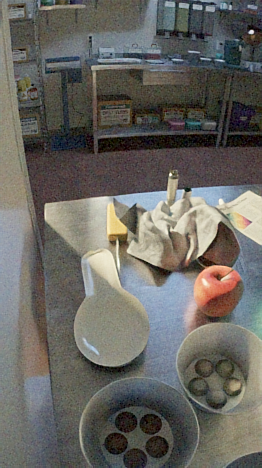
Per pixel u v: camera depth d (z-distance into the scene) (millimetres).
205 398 278
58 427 252
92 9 2444
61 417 261
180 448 222
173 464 208
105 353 317
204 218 432
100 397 244
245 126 3143
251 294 396
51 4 2190
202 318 365
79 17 2472
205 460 227
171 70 2446
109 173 2555
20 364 255
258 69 2797
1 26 305
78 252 458
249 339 293
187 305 382
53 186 2370
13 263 308
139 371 307
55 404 272
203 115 3181
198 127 2985
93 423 237
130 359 302
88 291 385
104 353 317
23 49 2229
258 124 3344
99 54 2551
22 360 267
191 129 2985
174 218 497
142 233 438
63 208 551
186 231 440
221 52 2989
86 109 3147
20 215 387
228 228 428
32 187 2358
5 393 190
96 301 374
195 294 356
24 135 2823
